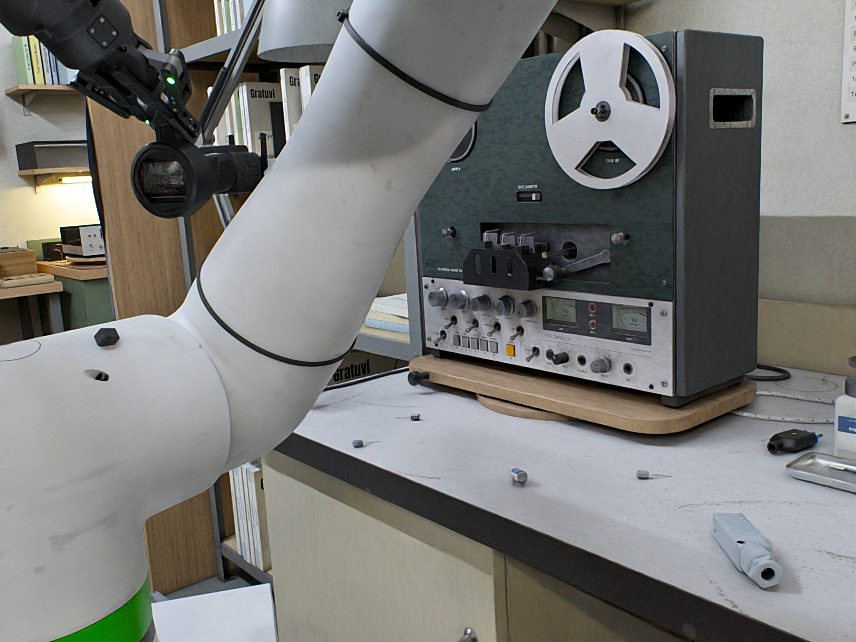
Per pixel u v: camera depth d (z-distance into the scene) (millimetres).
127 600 501
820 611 599
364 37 465
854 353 1178
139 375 513
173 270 2212
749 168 992
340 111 486
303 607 1200
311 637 1196
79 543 468
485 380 1154
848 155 1159
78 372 488
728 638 612
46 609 460
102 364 502
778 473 854
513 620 877
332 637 1146
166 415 516
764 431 982
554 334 1089
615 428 1023
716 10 1273
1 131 3749
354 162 495
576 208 1027
